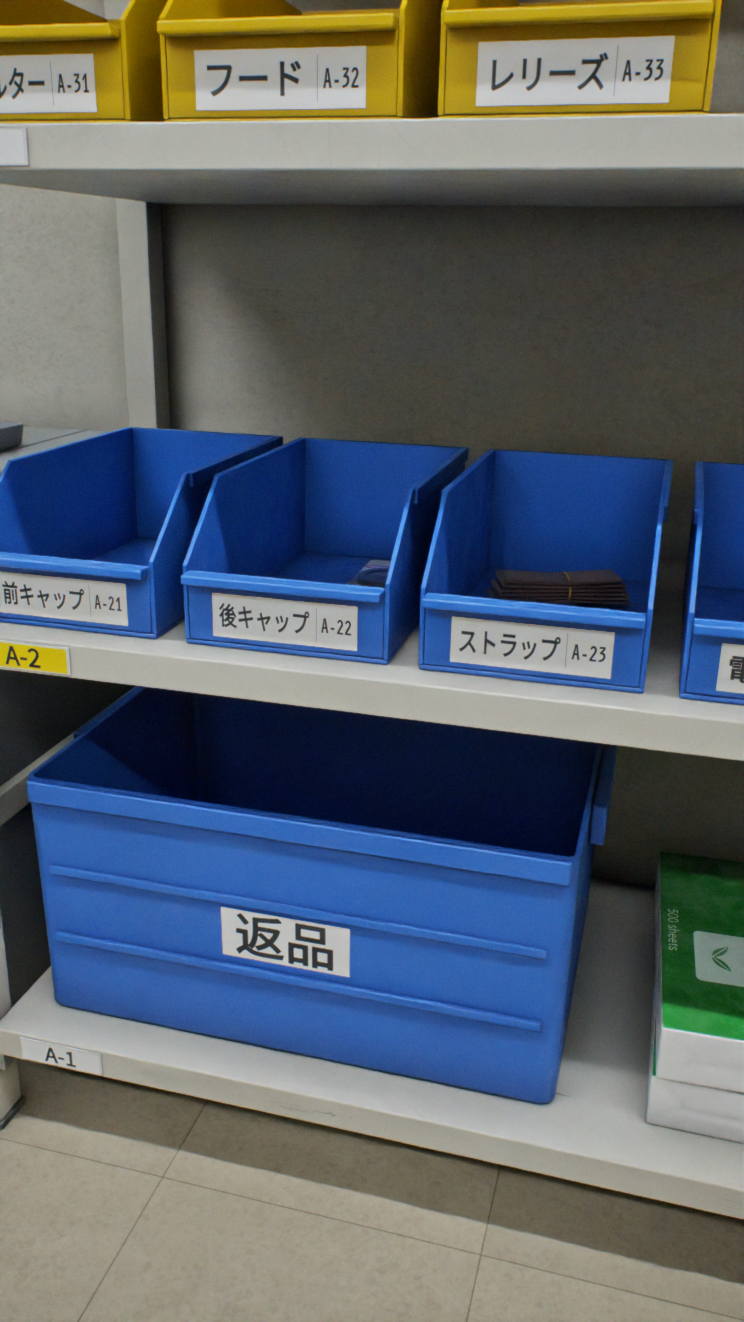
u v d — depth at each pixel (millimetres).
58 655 889
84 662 887
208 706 1330
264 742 1325
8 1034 1044
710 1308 915
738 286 1080
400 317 1176
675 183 769
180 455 1161
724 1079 908
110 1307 905
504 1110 956
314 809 1335
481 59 696
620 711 779
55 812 995
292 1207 1003
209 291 1223
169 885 986
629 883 1312
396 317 1177
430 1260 953
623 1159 907
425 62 767
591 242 1102
